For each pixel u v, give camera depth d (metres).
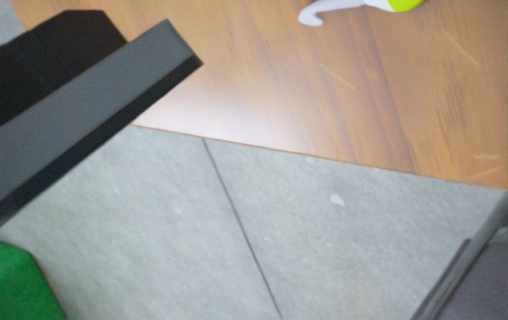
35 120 0.089
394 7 0.279
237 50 0.348
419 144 0.323
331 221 1.674
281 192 1.707
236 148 1.702
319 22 0.305
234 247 1.926
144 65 0.103
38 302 2.617
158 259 2.157
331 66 0.324
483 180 0.316
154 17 0.364
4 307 2.523
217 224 1.908
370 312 1.786
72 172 2.132
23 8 0.414
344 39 0.312
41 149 0.088
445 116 0.308
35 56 0.098
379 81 0.315
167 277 2.188
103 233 2.237
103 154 1.998
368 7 0.297
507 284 0.921
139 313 2.408
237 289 2.030
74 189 2.180
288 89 0.345
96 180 2.090
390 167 0.339
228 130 0.383
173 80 0.105
